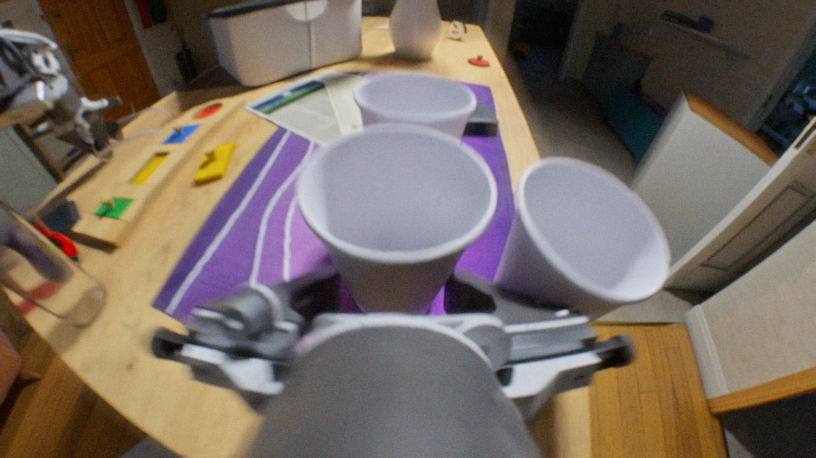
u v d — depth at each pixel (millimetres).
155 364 144
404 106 232
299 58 485
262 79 462
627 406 689
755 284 560
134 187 256
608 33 2339
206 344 70
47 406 461
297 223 242
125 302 171
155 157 313
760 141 726
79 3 1060
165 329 72
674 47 1464
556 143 1832
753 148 582
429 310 194
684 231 1001
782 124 1103
